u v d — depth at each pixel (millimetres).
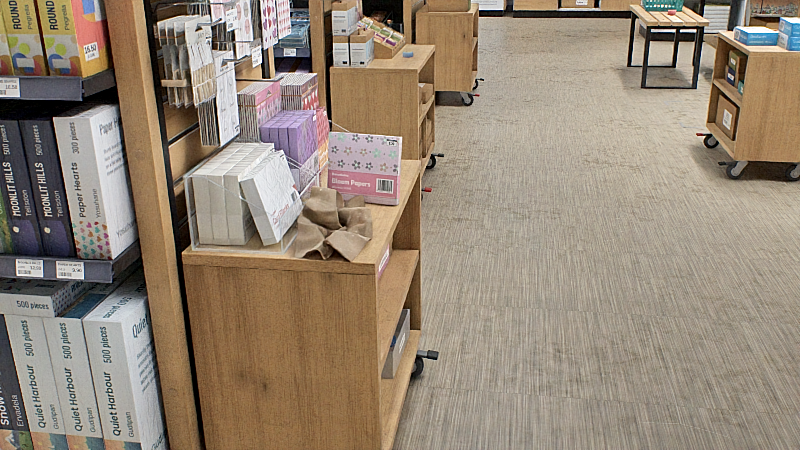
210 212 1339
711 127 3780
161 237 1297
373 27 3347
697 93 5053
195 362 1417
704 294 2398
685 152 3817
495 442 1740
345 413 1406
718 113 3782
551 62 6182
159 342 1376
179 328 1372
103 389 1337
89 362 1327
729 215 3018
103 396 1342
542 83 5420
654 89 5185
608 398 1891
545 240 2812
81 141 1169
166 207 1300
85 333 1299
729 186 3336
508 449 1716
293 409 1421
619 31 7746
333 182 1567
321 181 1689
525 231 2895
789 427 1775
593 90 5183
